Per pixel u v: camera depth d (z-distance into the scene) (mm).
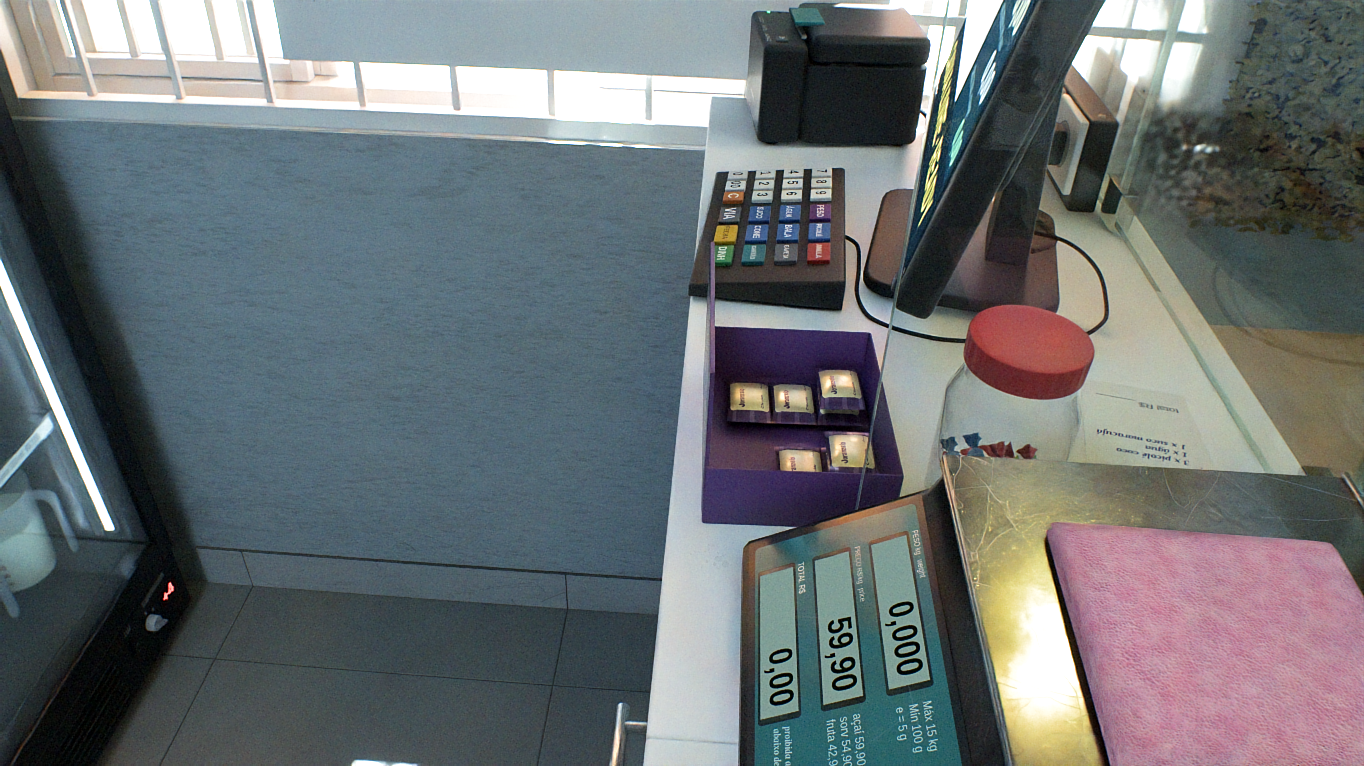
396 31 1360
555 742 1777
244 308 1636
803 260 914
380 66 4567
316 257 1570
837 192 1023
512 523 1899
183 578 2052
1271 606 463
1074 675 443
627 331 1621
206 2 1453
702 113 1502
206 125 1450
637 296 1580
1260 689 425
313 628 1962
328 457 1824
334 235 1544
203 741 1748
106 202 1530
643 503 1848
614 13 1330
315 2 1341
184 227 1549
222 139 1456
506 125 1436
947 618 509
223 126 1449
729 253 929
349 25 1358
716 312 891
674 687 569
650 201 1480
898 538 565
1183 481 552
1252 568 483
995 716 432
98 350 1706
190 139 1459
